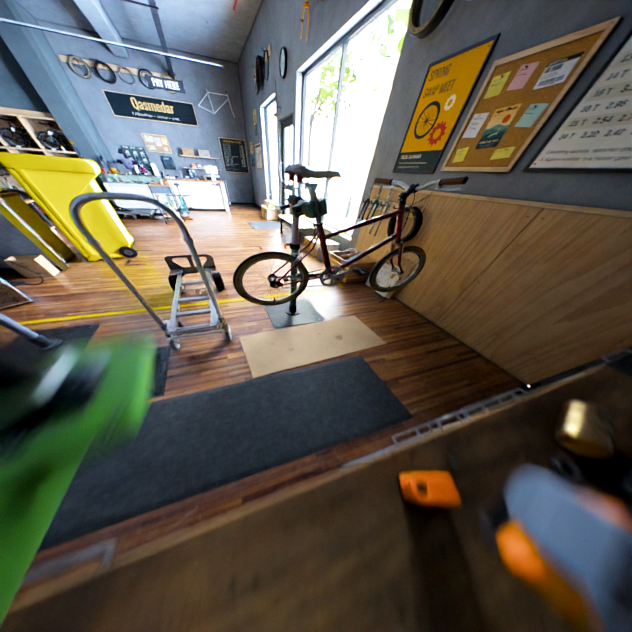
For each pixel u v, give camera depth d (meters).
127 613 0.194
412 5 1.371
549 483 0.110
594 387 0.457
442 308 1.891
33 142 4.944
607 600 0.073
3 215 1.953
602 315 1.065
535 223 1.197
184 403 1.184
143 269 2.647
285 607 0.202
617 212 0.943
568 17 0.933
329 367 1.473
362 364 1.516
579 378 0.477
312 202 0.969
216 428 1.081
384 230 2.287
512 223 1.290
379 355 1.609
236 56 5.152
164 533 0.765
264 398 1.240
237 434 1.063
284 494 0.274
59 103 4.493
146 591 0.205
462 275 1.651
